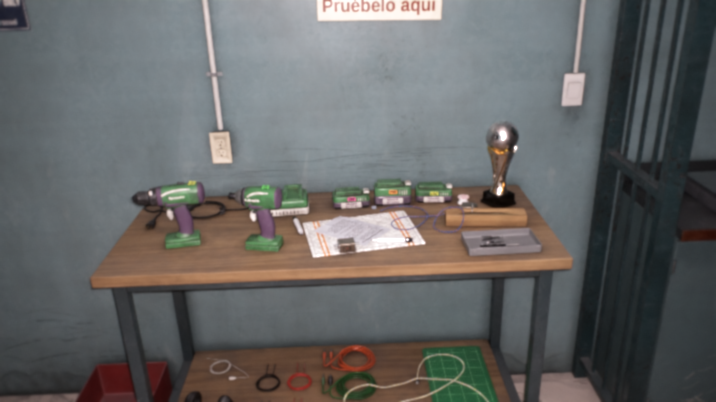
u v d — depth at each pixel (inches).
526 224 77.80
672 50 70.84
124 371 101.88
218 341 100.98
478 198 86.89
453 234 76.43
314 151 88.62
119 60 82.78
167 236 75.74
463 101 86.37
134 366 75.78
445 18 81.86
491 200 83.55
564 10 81.90
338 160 89.26
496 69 84.73
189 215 74.81
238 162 88.94
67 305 97.48
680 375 85.33
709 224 76.94
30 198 90.19
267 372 95.07
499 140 79.30
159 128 86.62
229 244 75.67
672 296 80.20
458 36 82.84
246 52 82.85
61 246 93.39
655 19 82.71
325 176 90.18
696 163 90.31
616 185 92.09
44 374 102.56
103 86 84.08
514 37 83.10
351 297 98.42
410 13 81.25
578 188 92.11
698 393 86.68
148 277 69.17
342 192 84.53
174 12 80.57
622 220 92.22
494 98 86.33
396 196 84.95
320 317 99.73
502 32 82.80
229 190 90.60
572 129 88.45
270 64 83.57
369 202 85.06
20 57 82.25
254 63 83.46
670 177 71.35
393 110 86.58
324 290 97.76
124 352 101.29
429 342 100.99
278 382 92.13
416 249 72.99
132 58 82.73
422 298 98.88
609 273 91.41
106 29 81.16
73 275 95.40
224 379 93.83
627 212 90.45
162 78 83.89
